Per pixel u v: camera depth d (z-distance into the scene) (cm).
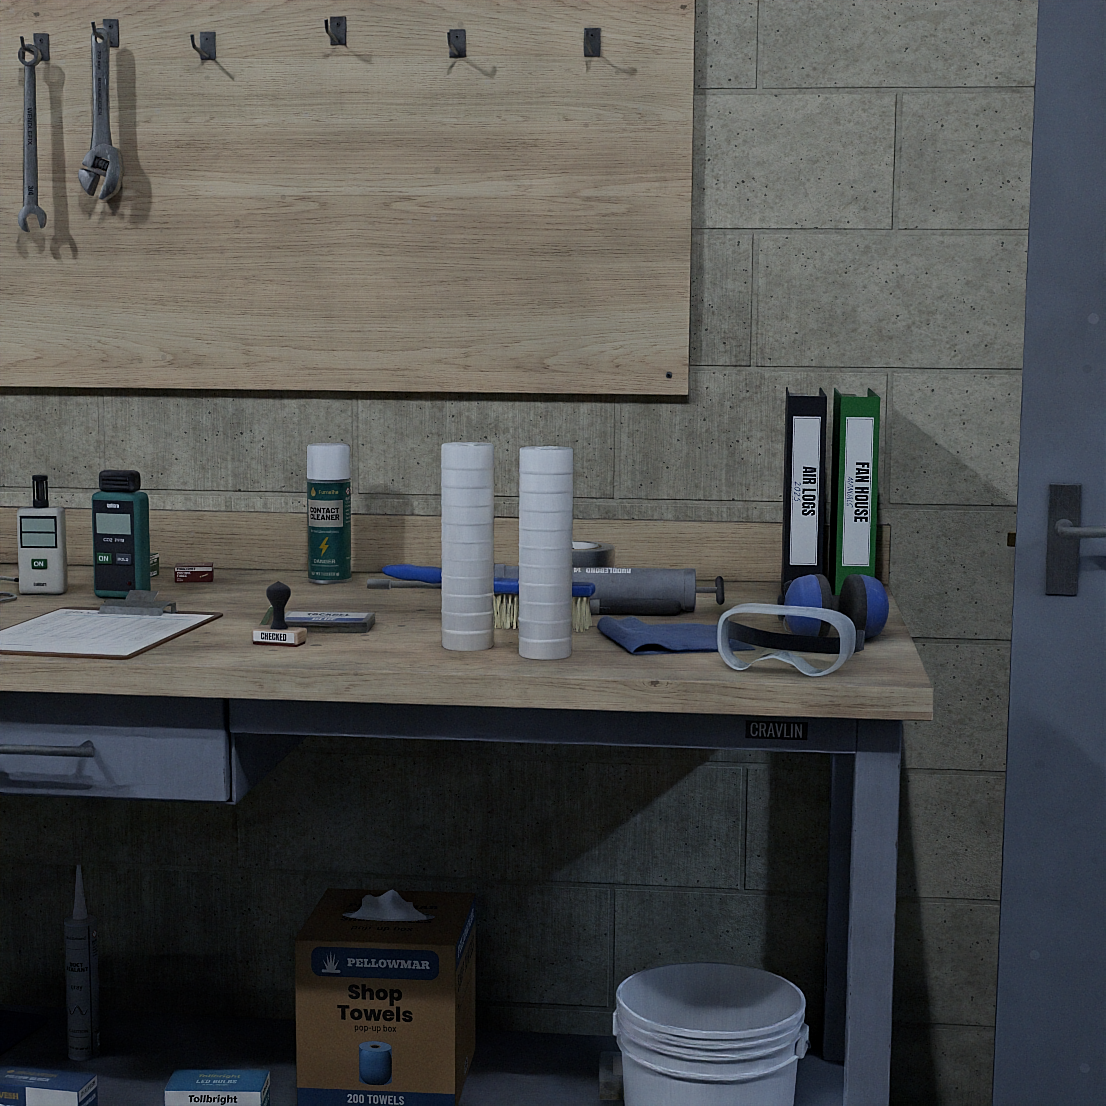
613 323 271.9
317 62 271.6
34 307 281.8
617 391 273.2
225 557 283.8
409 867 289.5
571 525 213.6
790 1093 236.2
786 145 267.6
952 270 267.3
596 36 266.2
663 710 203.4
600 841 285.3
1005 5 261.5
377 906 267.2
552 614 212.9
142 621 234.8
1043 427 243.8
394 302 275.2
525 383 274.6
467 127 270.4
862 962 208.8
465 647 218.6
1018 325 267.3
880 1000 209.2
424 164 271.9
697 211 270.4
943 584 273.7
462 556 217.1
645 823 284.1
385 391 279.5
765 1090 231.4
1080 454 243.2
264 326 278.0
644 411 275.3
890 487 272.7
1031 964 253.8
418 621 238.7
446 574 218.6
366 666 209.0
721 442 274.6
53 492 287.8
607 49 266.5
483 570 218.0
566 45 267.1
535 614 213.0
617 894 286.1
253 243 276.5
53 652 214.1
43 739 216.6
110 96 275.9
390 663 210.8
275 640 220.7
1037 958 253.4
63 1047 281.0
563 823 285.6
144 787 215.9
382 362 276.7
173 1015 293.8
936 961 281.7
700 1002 252.0
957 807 278.1
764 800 281.4
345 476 269.3
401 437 280.2
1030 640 247.9
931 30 263.1
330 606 249.9
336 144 273.0
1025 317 242.5
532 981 289.7
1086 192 238.6
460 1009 262.3
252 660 212.0
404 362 276.3
